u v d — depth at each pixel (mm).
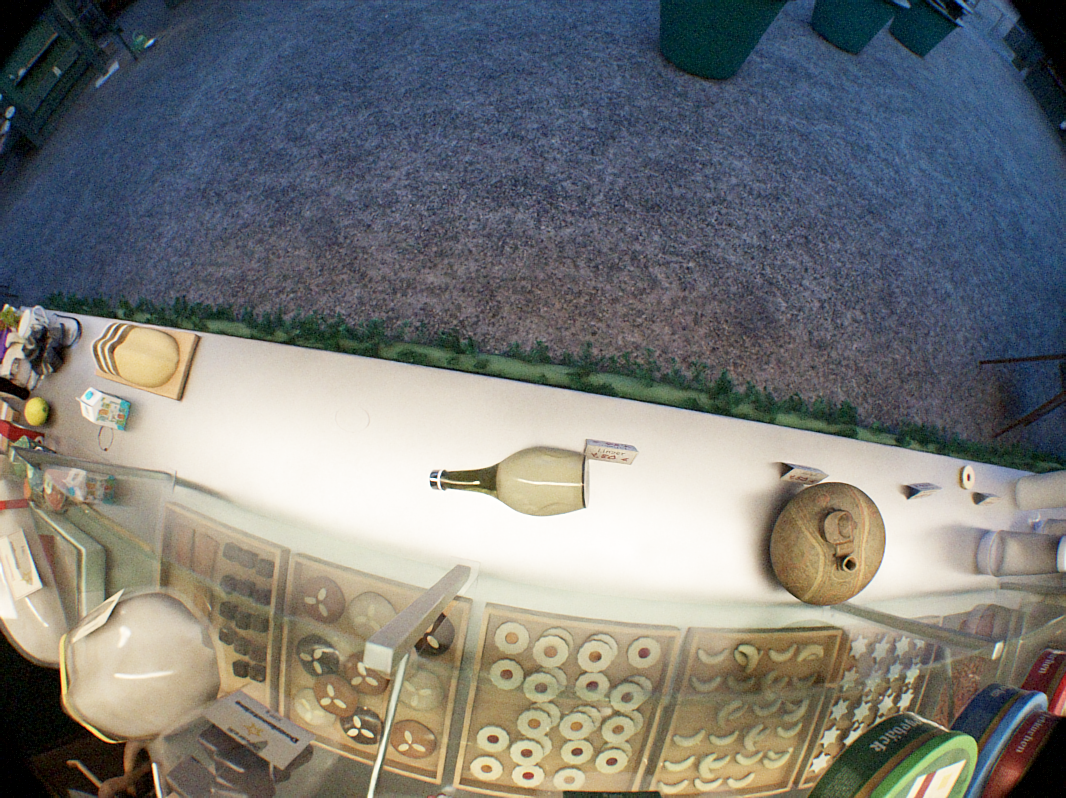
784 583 500
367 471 602
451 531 582
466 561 568
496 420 616
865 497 470
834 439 599
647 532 577
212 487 596
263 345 650
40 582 204
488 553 574
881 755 161
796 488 584
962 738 126
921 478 577
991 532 523
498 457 604
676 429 609
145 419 624
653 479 594
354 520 586
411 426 616
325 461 605
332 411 622
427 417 618
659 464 598
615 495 590
